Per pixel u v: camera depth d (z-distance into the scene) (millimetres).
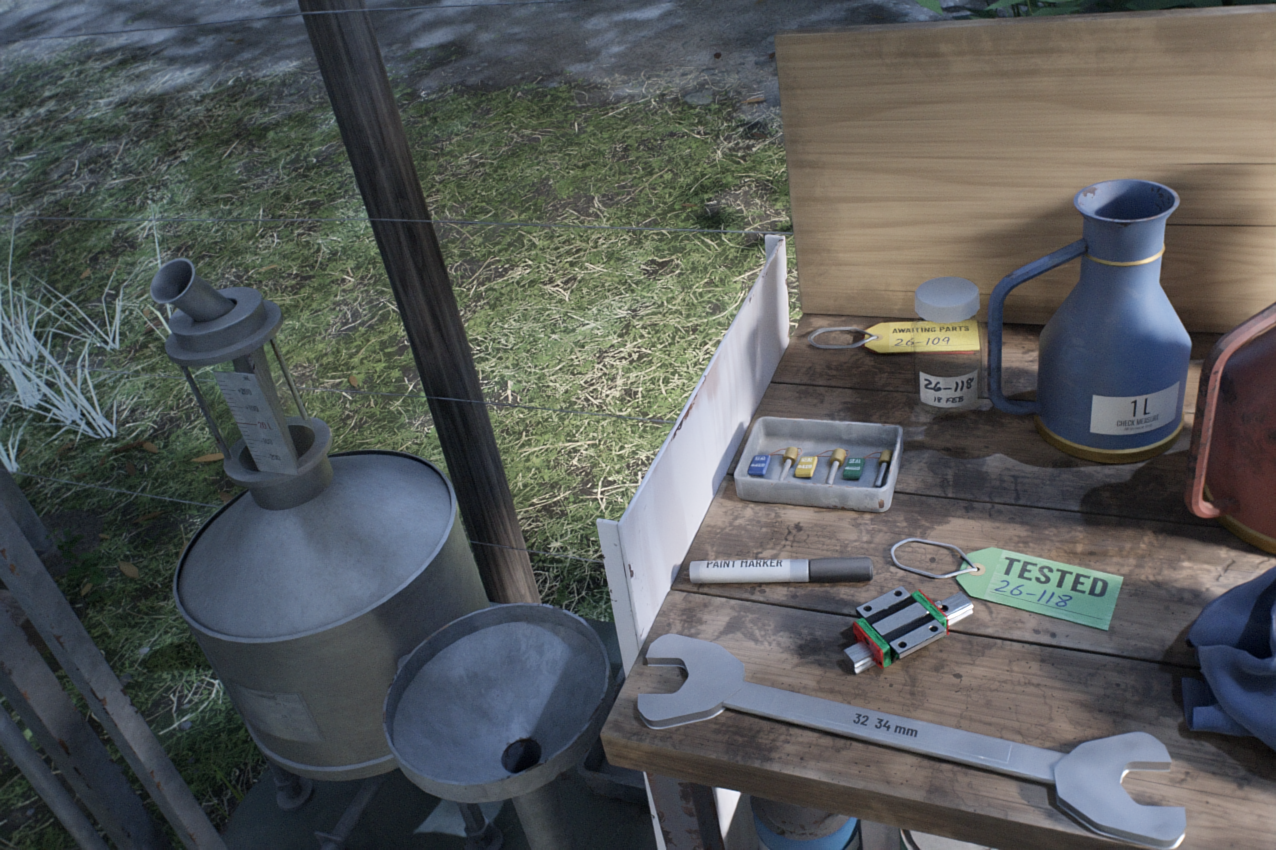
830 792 699
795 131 1052
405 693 1067
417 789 1411
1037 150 982
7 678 1185
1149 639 746
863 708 727
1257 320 707
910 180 1040
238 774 1862
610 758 766
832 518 897
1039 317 1077
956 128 995
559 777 1392
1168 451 900
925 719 721
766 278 1022
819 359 1095
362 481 1188
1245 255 972
